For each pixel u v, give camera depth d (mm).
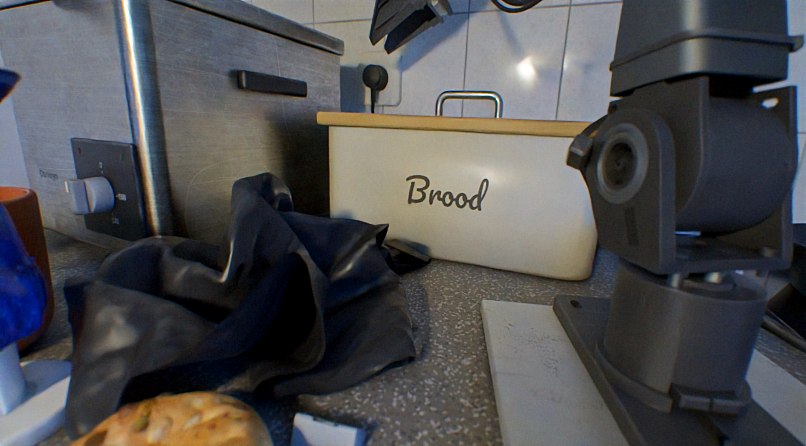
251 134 404
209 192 367
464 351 252
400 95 633
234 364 228
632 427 166
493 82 575
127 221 332
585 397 198
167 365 153
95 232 369
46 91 356
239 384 211
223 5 354
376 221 440
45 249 238
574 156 197
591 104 530
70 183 311
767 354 266
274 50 419
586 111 534
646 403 180
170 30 313
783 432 166
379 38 490
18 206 213
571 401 194
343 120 424
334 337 240
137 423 146
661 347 176
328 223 298
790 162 166
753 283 181
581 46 520
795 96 167
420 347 255
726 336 164
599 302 286
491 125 367
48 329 255
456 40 584
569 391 202
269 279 181
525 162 366
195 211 356
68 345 239
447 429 186
